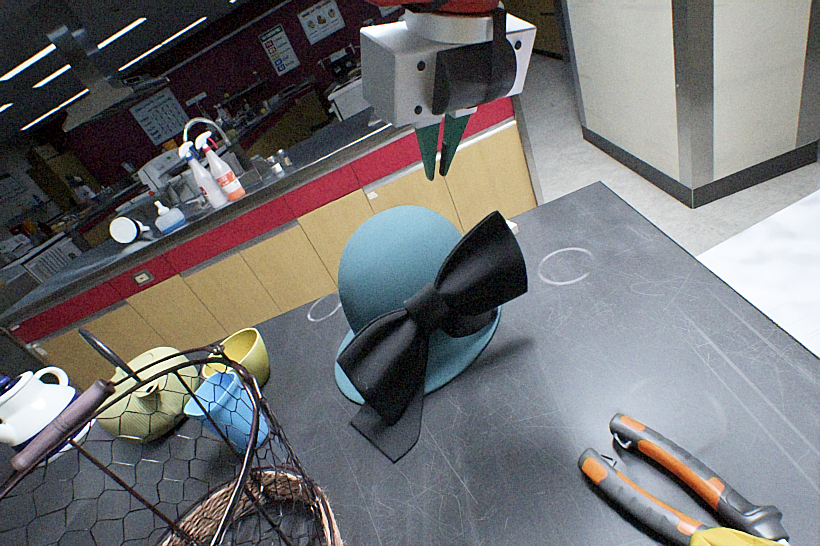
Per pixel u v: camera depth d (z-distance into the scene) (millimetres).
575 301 501
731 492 275
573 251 577
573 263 557
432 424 450
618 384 393
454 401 462
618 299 474
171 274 2107
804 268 499
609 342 434
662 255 498
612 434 349
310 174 1874
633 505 295
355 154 1833
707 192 1843
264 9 8544
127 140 9829
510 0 5923
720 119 1679
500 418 419
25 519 645
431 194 1928
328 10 8584
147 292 2160
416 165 1870
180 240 2025
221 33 8741
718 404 341
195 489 532
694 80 1595
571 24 2492
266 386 644
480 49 275
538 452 375
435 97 282
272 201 1918
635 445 332
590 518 317
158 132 9747
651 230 542
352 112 4173
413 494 395
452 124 339
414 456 428
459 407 452
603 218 607
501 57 277
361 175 1868
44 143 9796
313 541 402
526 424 402
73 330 2274
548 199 2510
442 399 471
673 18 1556
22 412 726
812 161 1780
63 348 2339
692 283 447
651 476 321
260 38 8806
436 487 391
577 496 332
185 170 4557
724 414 333
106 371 2444
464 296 450
